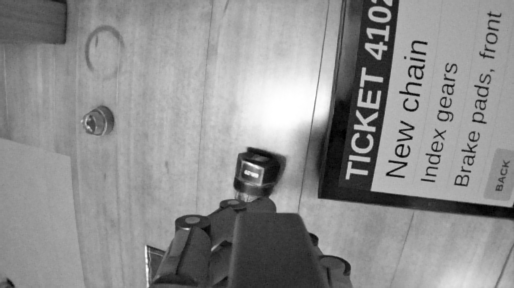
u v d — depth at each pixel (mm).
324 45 240
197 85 274
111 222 339
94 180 332
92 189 336
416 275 261
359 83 212
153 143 299
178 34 268
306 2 235
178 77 277
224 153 282
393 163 222
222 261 134
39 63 319
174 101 283
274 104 261
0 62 337
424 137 214
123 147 310
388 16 198
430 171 219
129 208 326
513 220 218
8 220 401
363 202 232
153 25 272
